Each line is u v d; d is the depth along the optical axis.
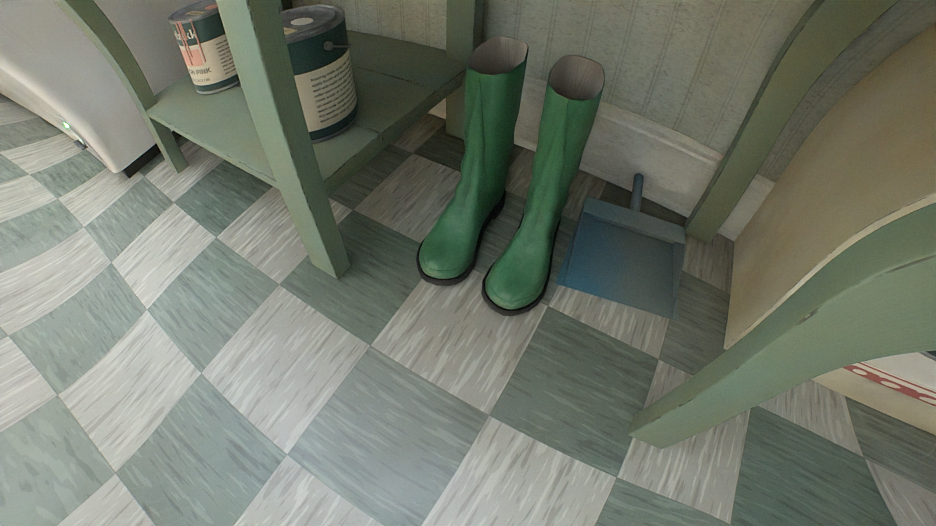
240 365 0.593
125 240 0.749
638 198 0.792
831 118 0.485
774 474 0.478
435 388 0.593
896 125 0.367
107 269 0.693
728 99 0.623
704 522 0.442
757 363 0.290
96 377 0.540
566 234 0.798
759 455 0.499
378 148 0.686
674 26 0.589
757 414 0.546
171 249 0.739
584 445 0.537
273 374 0.590
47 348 0.568
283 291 0.690
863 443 0.509
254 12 0.321
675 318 0.675
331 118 0.599
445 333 0.653
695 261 0.765
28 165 0.931
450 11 0.733
